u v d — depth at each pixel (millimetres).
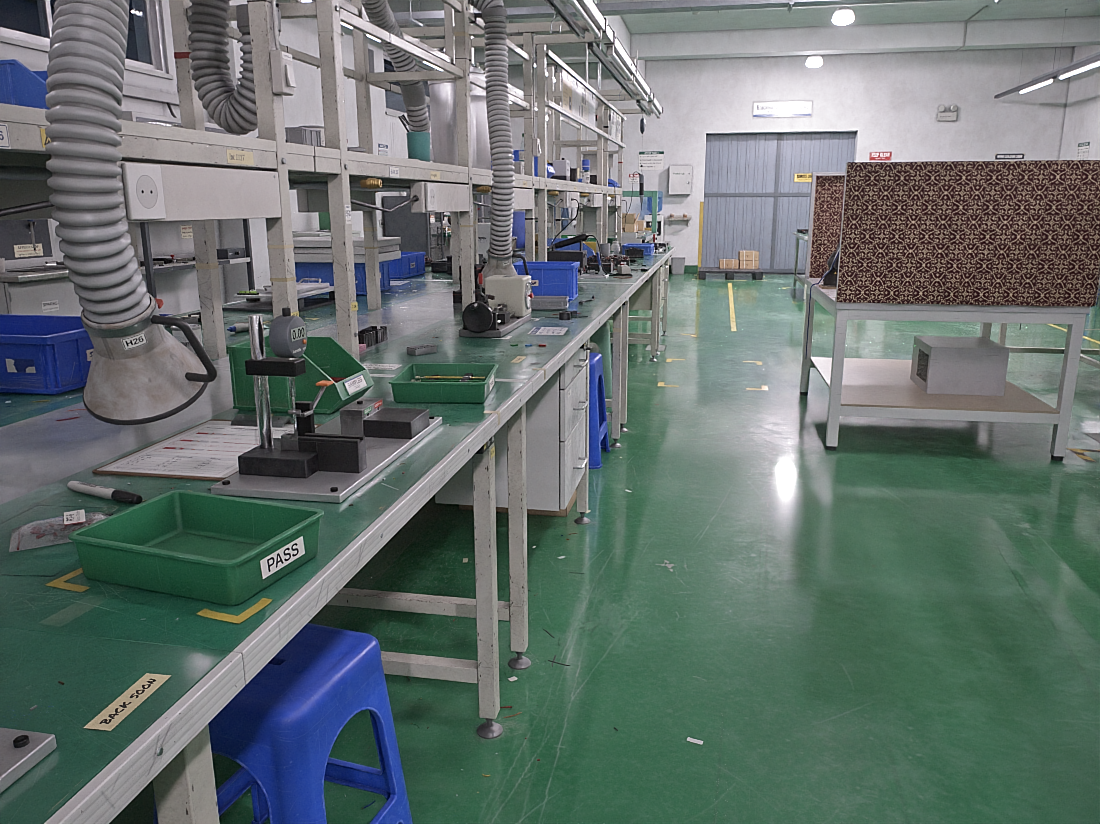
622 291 3807
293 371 1192
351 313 2086
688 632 2409
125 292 1102
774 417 4813
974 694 2103
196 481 1218
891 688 2130
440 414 1601
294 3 1936
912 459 4023
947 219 3805
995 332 7927
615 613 2522
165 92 6172
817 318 8905
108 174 1042
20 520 1069
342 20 1999
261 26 1654
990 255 3799
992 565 2849
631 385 5663
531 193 3984
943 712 2029
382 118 10082
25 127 1095
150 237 6003
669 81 13886
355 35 2956
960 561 2881
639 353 6862
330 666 1375
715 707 2051
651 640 2366
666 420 4752
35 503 1130
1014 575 2772
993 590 2666
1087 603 2578
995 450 4166
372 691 1437
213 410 1639
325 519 1071
